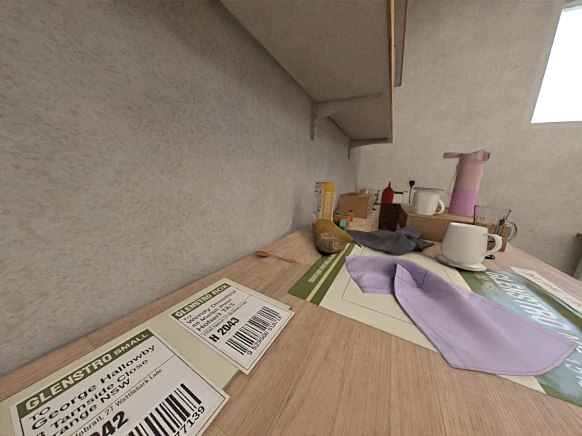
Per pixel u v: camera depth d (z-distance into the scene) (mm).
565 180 1137
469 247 418
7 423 132
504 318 273
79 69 192
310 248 522
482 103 1262
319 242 495
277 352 206
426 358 207
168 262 307
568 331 254
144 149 255
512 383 183
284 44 397
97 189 219
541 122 1164
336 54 420
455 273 414
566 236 1173
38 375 168
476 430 146
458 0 1231
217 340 213
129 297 264
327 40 378
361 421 149
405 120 1494
